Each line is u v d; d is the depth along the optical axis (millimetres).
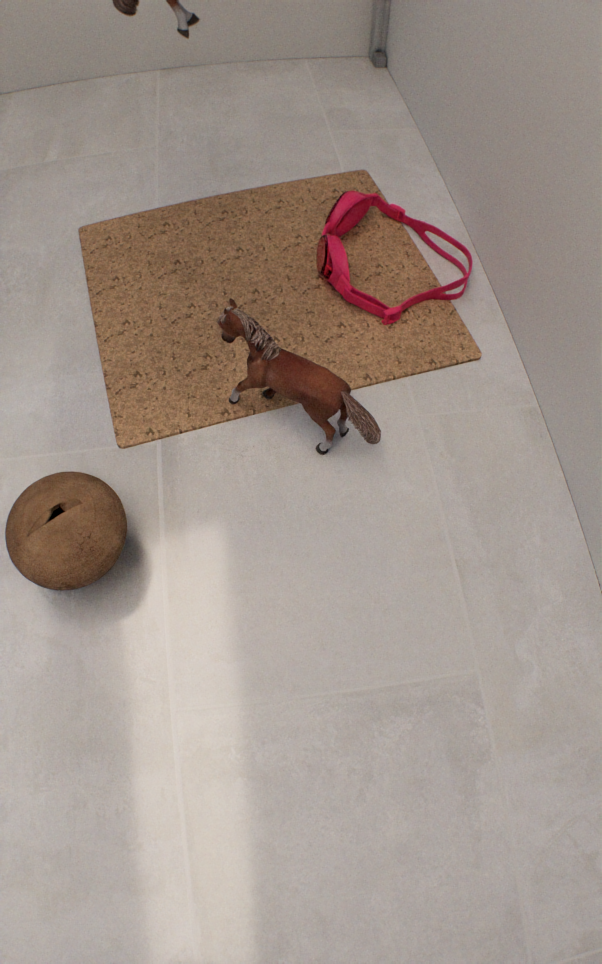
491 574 481
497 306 611
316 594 476
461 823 396
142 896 374
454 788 407
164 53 821
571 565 483
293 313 599
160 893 375
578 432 489
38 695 439
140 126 766
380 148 737
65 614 468
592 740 419
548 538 495
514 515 505
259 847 391
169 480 521
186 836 394
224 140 745
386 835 394
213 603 473
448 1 579
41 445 538
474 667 448
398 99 797
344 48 845
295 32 815
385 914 368
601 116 377
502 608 468
